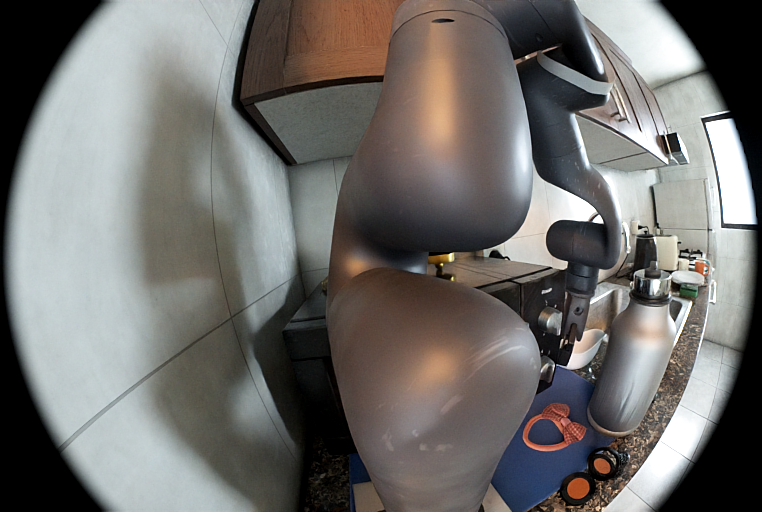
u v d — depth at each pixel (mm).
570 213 683
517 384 55
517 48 112
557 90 146
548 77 143
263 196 371
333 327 130
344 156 573
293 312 454
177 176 142
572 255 276
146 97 79
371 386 64
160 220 122
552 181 231
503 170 67
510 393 53
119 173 73
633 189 768
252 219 316
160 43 64
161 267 120
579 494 82
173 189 137
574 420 213
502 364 55
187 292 149
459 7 64
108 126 51
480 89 64
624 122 332
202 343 154
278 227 443
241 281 257
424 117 70
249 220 305
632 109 354
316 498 183
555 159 206
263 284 327
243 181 289
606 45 323
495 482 171
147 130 92
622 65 353
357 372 73
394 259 177
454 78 66
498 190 68
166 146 121
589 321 592
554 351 295
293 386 346
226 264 226
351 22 242
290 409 300
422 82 71
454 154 67
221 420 138
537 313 280
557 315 253
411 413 53
